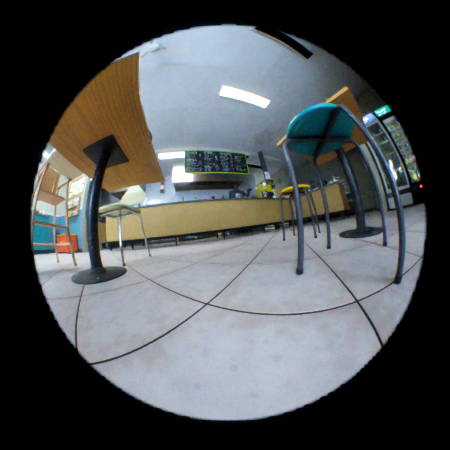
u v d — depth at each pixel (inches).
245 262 20.04
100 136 7.97
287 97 53.90
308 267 11.41
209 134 110.67
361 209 15.01
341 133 6.94
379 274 2.78
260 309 6.59
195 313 6.87
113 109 5.02
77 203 40.01
